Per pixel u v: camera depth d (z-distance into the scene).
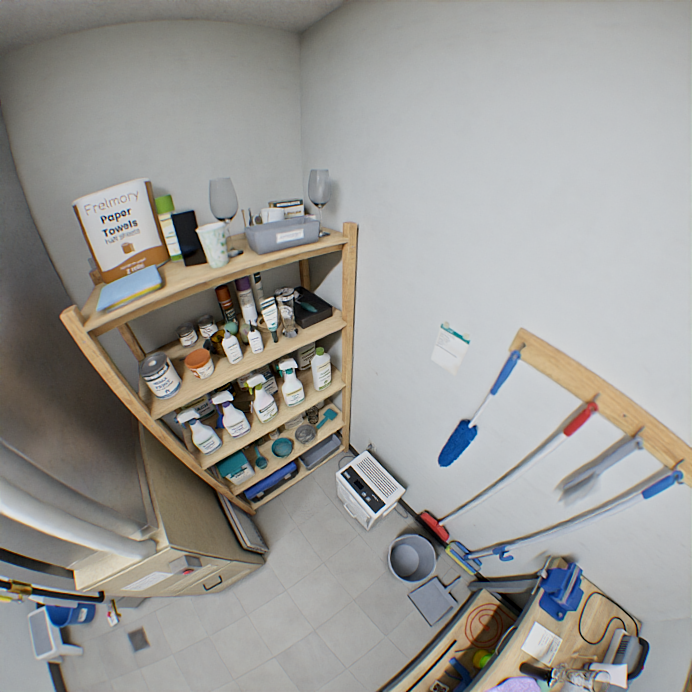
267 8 0.317
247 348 0.881
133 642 0.612
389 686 0.608
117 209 0.444
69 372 0.420
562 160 0.282
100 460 0.415
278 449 1.390
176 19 0.252
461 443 0.710
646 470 0.315
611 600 0.383
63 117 0.244
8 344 0.216
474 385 0.692
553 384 0.484
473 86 0.314
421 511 1.355
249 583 1.099
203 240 0.521
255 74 0.523
